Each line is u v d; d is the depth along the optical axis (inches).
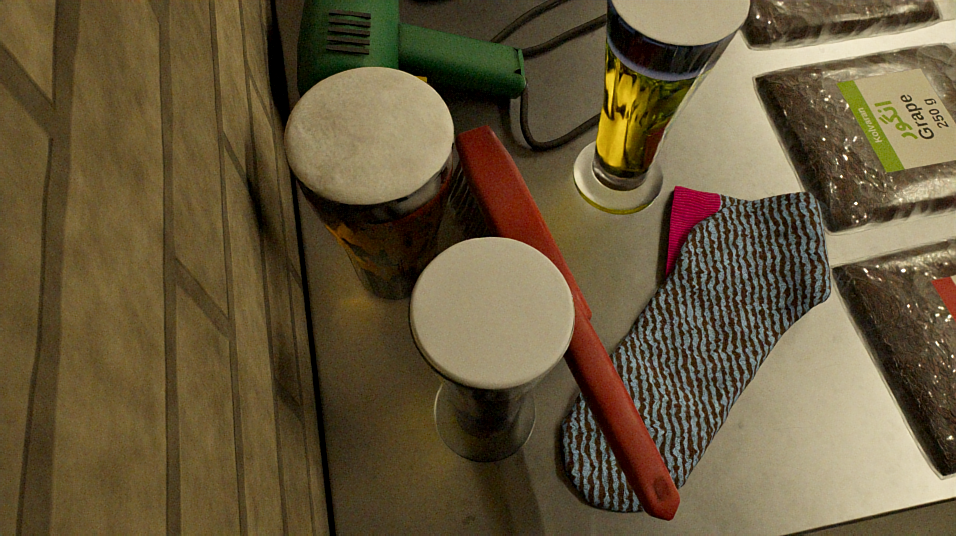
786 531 16.95
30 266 5.76
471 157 18.89
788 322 18.90
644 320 19.03
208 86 13.11
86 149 7.25
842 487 17.42
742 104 22.76
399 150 14.04
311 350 19.42
